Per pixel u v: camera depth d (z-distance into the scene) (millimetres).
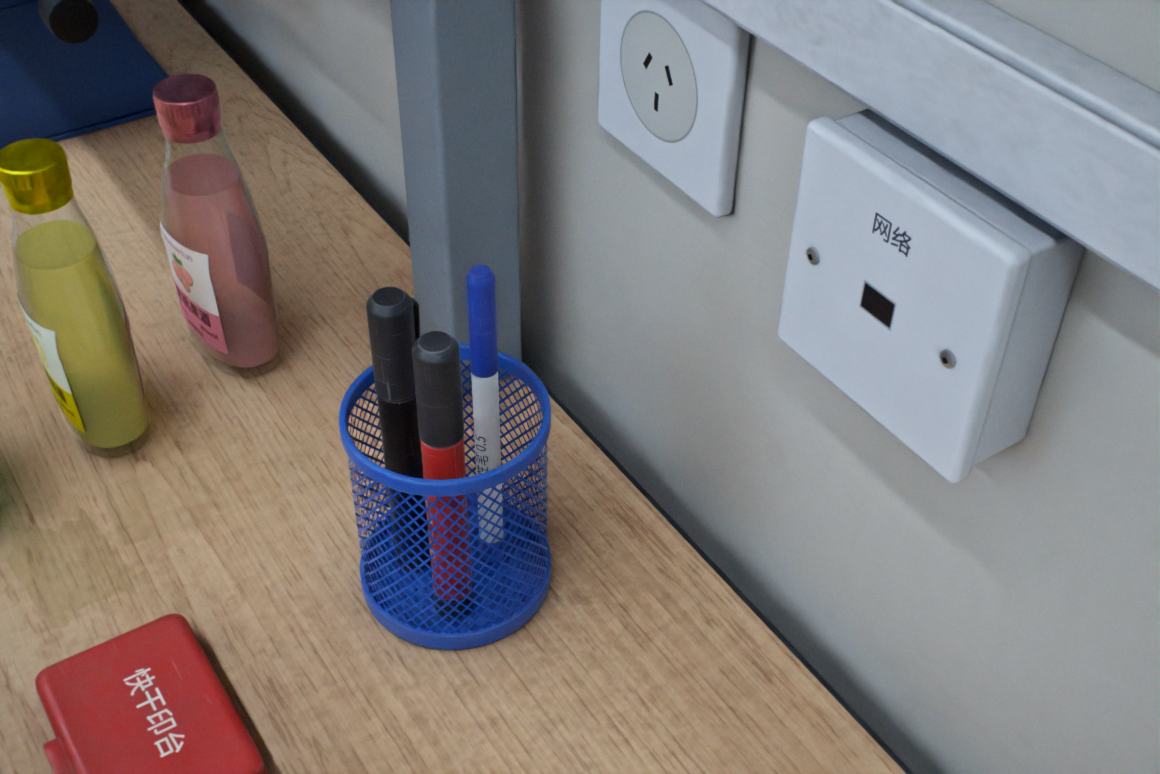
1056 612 447
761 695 548
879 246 404
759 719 539
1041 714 473
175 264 666
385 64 765
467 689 548
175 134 613
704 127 504
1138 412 387
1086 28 355
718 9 453
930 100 384
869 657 555
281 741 529
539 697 546
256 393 680
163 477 635
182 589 585
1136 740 437
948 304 387
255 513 619
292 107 932
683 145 520
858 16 397
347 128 854
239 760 504
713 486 616
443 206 603
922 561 500
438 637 556
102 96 855
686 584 591
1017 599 462
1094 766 459
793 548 575
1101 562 421
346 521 616
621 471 643
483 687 549
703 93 497
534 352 732
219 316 661
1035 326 390
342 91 839
